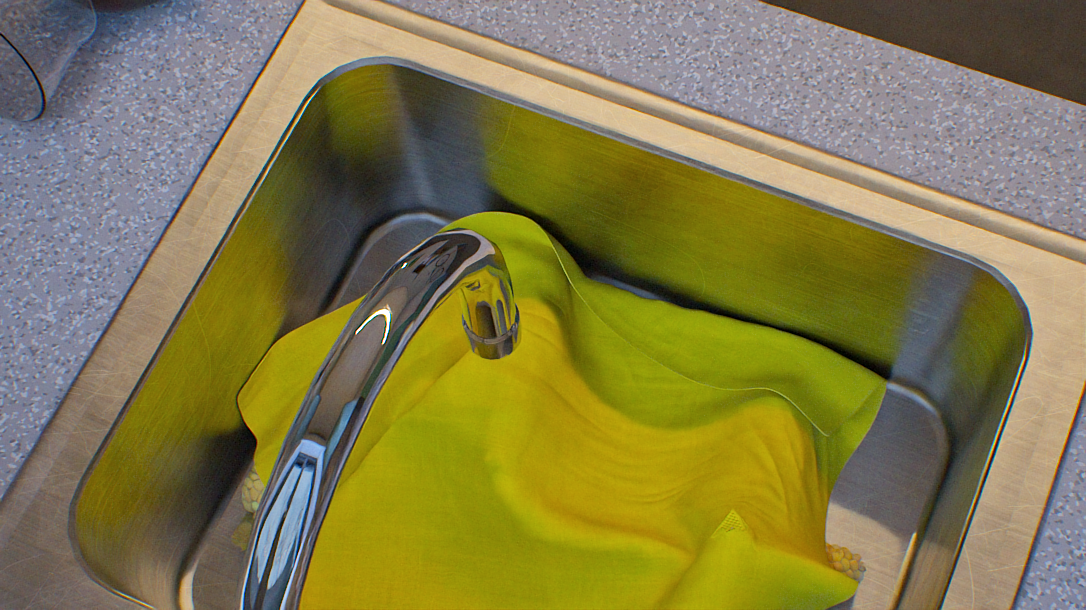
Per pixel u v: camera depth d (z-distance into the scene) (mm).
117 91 1048
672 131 1013
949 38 2118
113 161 1026
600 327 1147
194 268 988
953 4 2140
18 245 1004
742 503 978
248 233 1020
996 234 972
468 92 1042
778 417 1058
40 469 936
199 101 1042
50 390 961
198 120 1036
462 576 1072
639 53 1042
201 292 989
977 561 888
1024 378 932
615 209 1085
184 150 1027
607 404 1115
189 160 1024
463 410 1045
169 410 999
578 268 1149
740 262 1075
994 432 931
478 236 639
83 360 968
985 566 887
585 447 1077
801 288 1071
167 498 1034
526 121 1042
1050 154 996
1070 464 912
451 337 1096
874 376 1107
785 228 1020
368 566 1073
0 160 1030
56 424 947
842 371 1103
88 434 945
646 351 1128
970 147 1001
